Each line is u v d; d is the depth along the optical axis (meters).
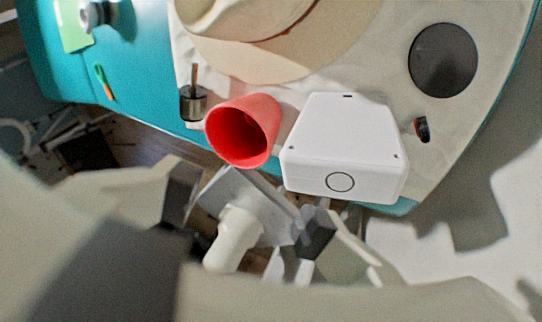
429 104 0.199
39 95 1.486
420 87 0.188
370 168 0.130
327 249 0.061
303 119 0.201
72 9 0.308
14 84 1.051
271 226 0.629
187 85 0.317
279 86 0.277
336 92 0.246
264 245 0.769
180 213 0.052
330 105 0.216
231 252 0.523
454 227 0.283
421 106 0.205
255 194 0.543
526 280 0.081
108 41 0.360
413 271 0.354
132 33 0.318
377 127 0.162
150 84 0.395
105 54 0.396
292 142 0.170
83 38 0.374
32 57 0.441
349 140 0.156
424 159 0.244
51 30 0.373
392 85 0.209
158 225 2.817
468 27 0.122
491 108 0.160
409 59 0.176
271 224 0.620
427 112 0.206
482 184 0.240
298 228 0.072
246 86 0.299
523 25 0.075
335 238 0.060
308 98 0.250
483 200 0.226
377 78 0.213
